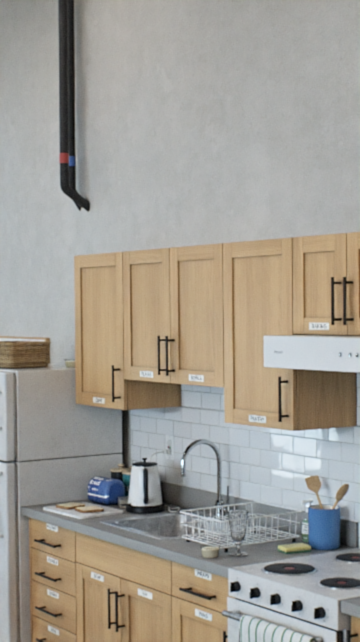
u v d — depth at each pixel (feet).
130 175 19.970
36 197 22.800
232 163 17.606
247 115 17.286
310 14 16.089
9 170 23.749
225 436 17.798
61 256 22.007
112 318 18.486
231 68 17.587
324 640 12.819
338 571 14.029
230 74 17.610
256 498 17.194
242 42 17.355
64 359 21.973
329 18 15.772
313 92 16.068
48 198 22.396
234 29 17.510
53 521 18.019
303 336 13.998
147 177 19.534
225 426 17.794
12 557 18.921
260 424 15.401
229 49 17.620
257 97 17.084
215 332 16.190
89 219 21.130
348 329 13.983
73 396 19.502
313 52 16.053
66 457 19.450
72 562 17.827
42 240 22.621
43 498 19.215
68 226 21.770
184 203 18.659
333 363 13.505
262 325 15.377
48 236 22.418
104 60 20.620
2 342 19.725
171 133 18.931
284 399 14.987
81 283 19.266
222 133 17.800
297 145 16.365
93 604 17.377
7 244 23.870
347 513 15.585
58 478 19.360
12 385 18.910
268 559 14.780
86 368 19.184
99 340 18.827
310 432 16.180
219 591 14.720
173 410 18.943
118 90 20.249
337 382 15.233
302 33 16.235
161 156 19.180
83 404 19.231
